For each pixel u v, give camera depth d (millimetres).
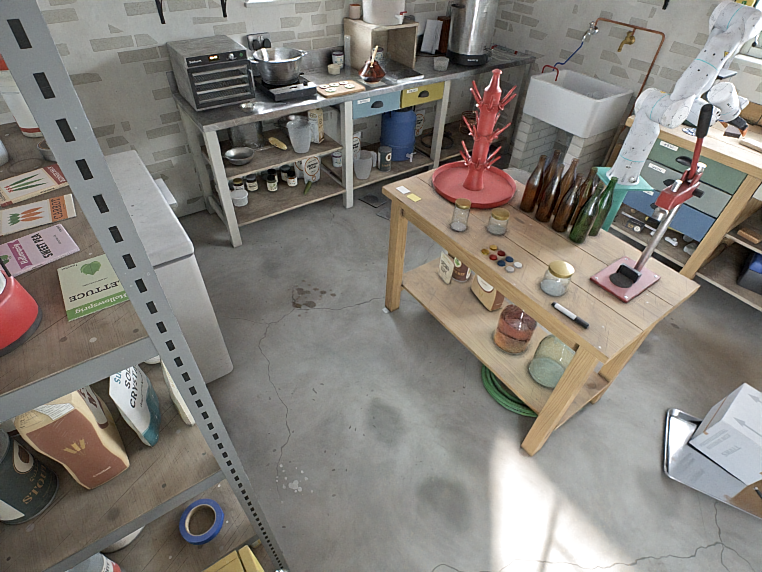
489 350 2040
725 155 2126
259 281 2630
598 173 2163
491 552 1586
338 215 3186
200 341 1847
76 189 399
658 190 2761
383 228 3084
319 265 2760
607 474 1817
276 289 2583
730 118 1939
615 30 2891
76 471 747
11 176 831
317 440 1888
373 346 2287
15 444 715
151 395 899
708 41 1778
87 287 607
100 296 595
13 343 521
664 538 1637
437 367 2200
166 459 856
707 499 1750
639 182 2109
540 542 1616
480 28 2992
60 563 721
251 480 1750
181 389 641
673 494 1762
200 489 842
